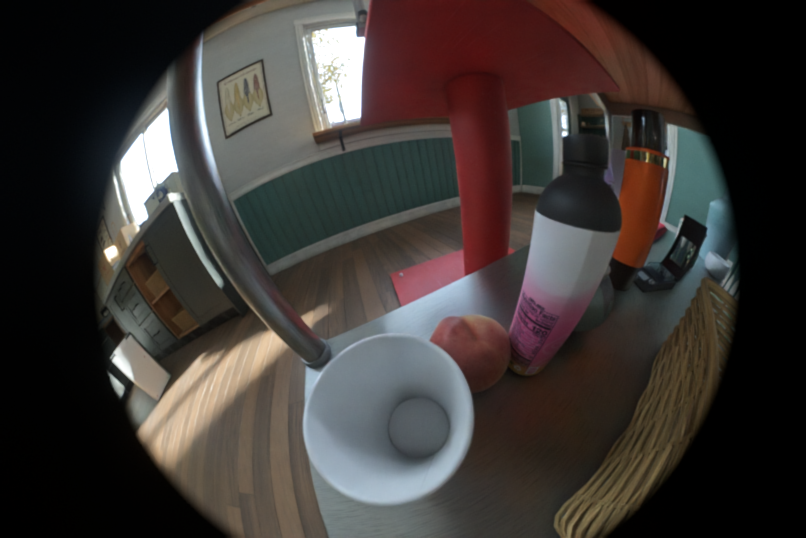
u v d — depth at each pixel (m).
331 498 0.062
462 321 0.139
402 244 1.143
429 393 0.132
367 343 0.098
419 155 1.365
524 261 0.308
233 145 0.641
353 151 1.128
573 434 0.075
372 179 1.308
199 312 0.574
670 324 0.078
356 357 0.098
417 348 0.097
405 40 0.099
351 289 0.796
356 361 0.099
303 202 1.145
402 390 0.134
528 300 0.102
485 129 0.265
